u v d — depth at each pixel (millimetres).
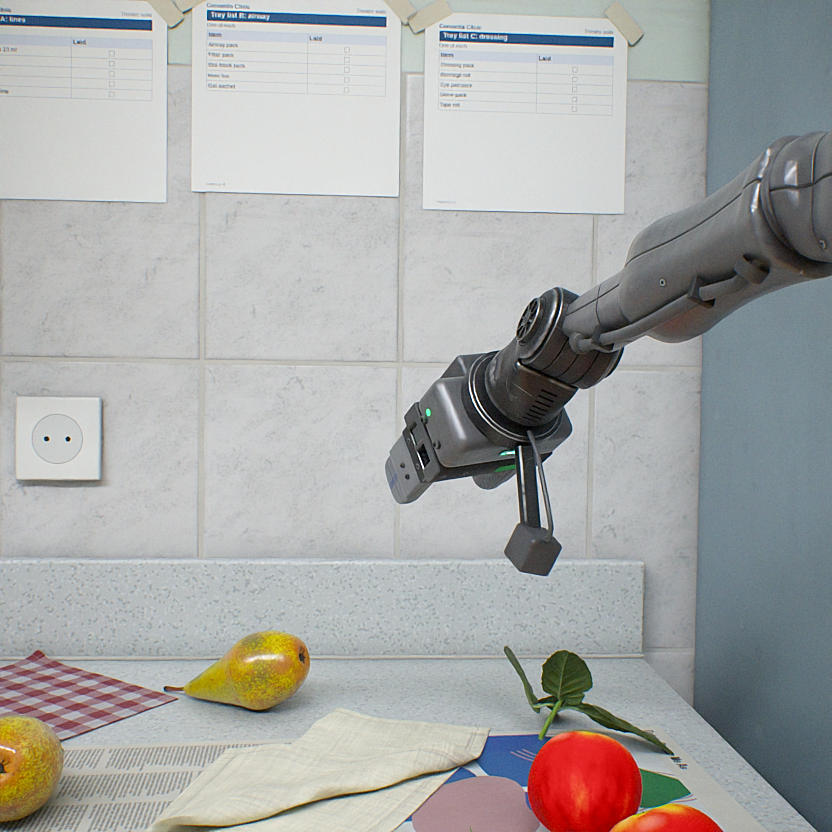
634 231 965
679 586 982
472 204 952
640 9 958
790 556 763
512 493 968
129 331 938
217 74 932
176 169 935
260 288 944
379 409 956
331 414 953
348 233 947
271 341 946
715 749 718
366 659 937
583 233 962
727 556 893
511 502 968
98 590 922
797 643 749
